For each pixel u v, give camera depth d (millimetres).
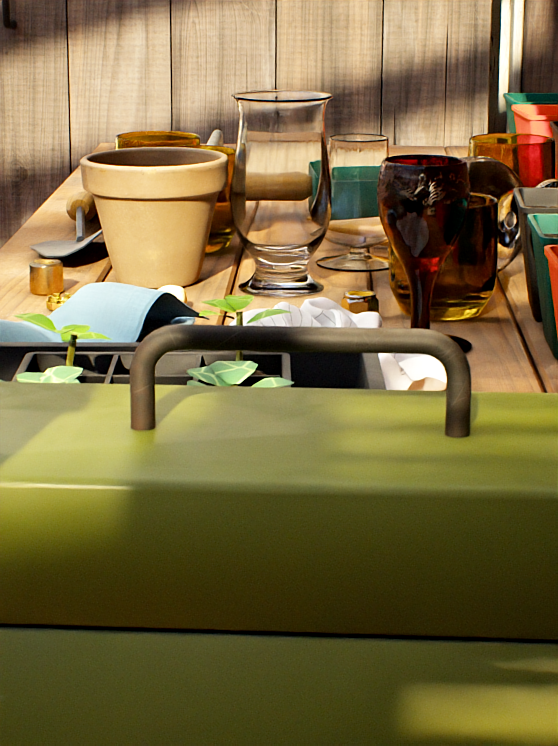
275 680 541
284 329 569
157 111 3429
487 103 3343
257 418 592
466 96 3345
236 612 537
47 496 531
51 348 1029
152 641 541
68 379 816
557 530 524
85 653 543
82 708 548
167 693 545
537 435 575
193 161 1456
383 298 1386
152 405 578
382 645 536
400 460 549
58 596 539
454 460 549
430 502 524
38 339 1209
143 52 3405
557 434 576
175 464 544
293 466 543
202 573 534
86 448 559
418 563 529
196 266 1418
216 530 531
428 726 542
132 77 3419
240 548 532
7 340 1184
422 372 1121
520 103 1930
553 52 3362
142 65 3411
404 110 3366
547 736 540
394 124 3375
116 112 3440
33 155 3483
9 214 3519
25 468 540
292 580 533
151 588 537
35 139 3475
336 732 544
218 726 546
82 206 1640
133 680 544
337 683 540
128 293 1218
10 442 565
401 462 547
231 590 535
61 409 602
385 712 542
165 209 1378
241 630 539
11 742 552
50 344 1032
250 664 541
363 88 3366
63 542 535
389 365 1084
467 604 531
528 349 1251
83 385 631
